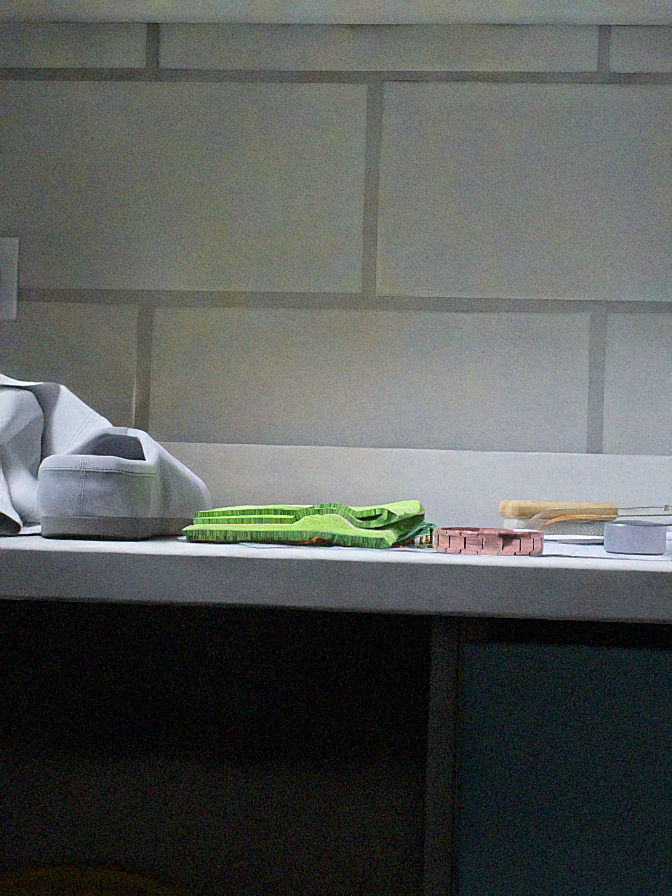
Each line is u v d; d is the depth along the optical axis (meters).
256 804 1.655
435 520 1.640
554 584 1.016
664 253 1.646
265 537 1.130
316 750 1.651
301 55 1.686
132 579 1.041
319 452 1.653
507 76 1.668
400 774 1.642
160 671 1.668
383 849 1.642
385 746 1.644
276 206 1.685
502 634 1.405
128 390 1.695
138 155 1.700
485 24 1.670
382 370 1.671
